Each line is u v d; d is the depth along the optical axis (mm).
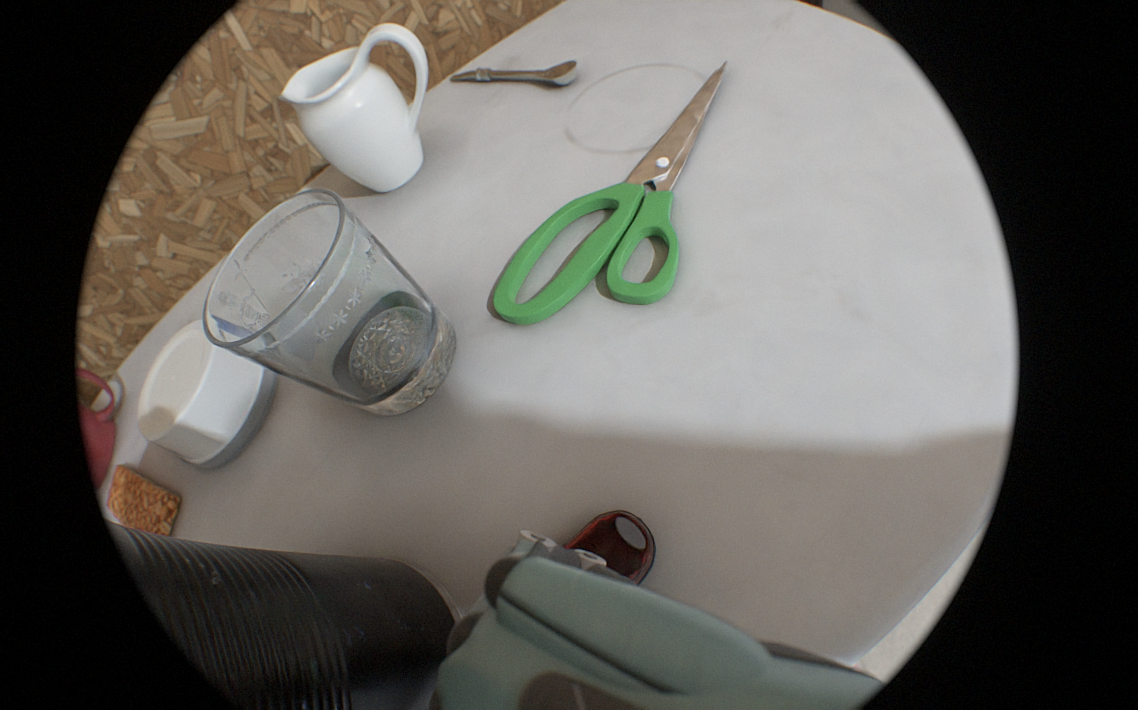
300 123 273
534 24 395
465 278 258
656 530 160
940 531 125
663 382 186
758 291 190
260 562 113
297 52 373
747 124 238
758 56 264
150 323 464
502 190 284
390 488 209
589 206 240
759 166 221
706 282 201
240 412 251
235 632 82
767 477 155
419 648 135
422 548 189
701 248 210
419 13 409
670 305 202
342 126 265
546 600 60
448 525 190
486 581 69
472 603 170
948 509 127
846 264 180
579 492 177
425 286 267
